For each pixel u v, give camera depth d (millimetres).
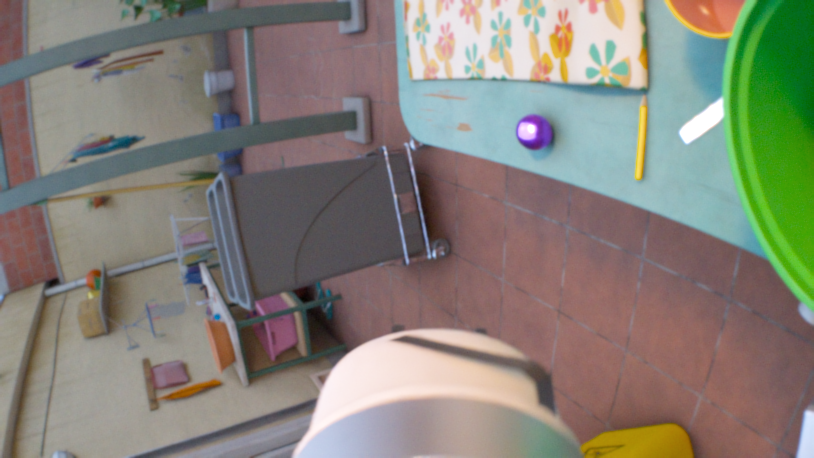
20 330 3915
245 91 4577
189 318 4279
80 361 3657
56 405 3104
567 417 1732
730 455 1101
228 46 4886
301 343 3527
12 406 2910
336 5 2175
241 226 1732
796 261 176
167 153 2085
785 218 190
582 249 1483
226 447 2880
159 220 5376
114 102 4557
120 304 4602
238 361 3250
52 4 3630
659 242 1211
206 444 2831
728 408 1095
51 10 3658
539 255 1669
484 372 134
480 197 1872
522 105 561
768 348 954
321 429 109
